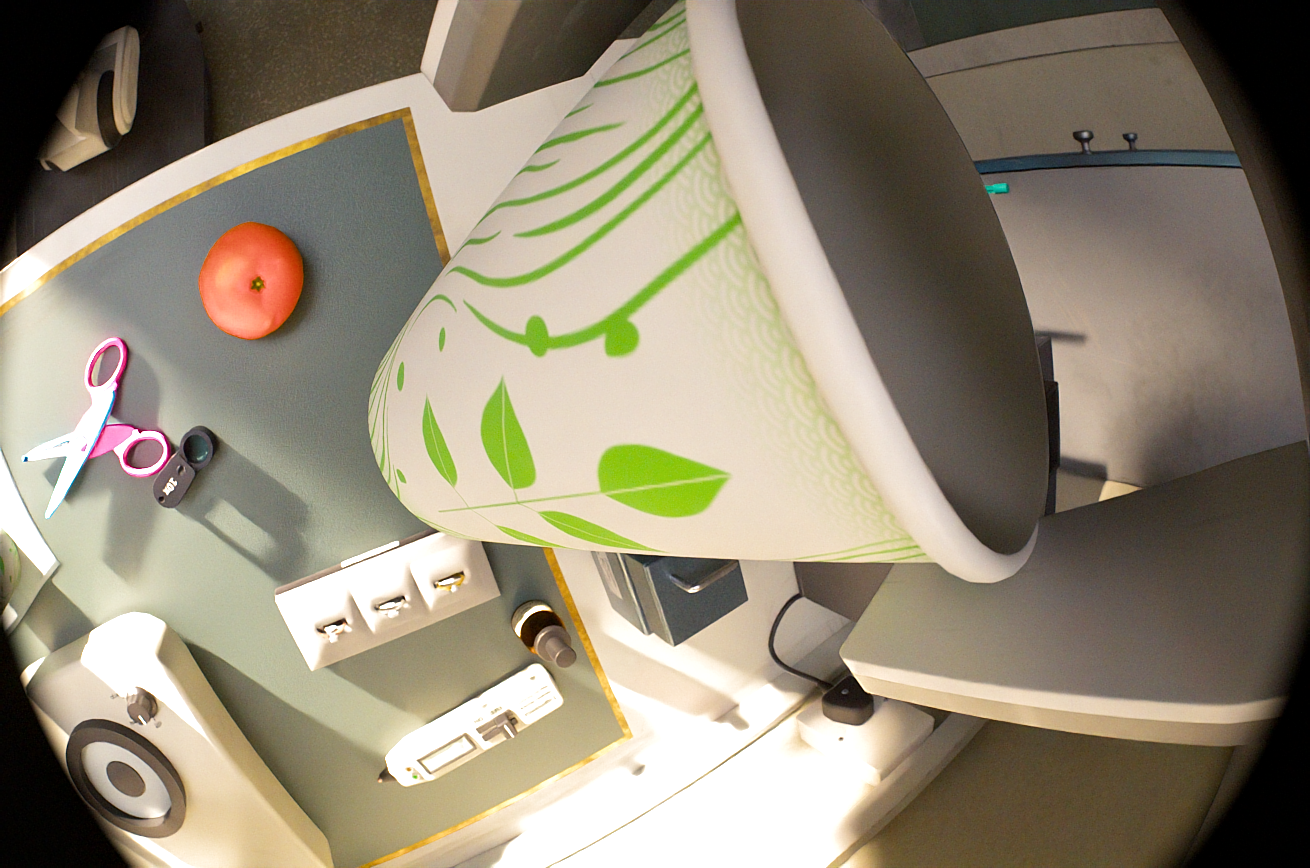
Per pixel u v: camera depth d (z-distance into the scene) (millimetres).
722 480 54
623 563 423
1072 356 728
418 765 401
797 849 419
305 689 371
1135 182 536
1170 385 597
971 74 1317
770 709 571
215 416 321
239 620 342
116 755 236
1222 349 507
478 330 71
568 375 59
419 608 389
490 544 436
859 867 381
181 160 276
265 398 339
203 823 273
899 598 73
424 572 387
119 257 264
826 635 645
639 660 520
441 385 83
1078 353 718
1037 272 728
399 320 379
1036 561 60
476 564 409
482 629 441
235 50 840
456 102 56
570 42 55
